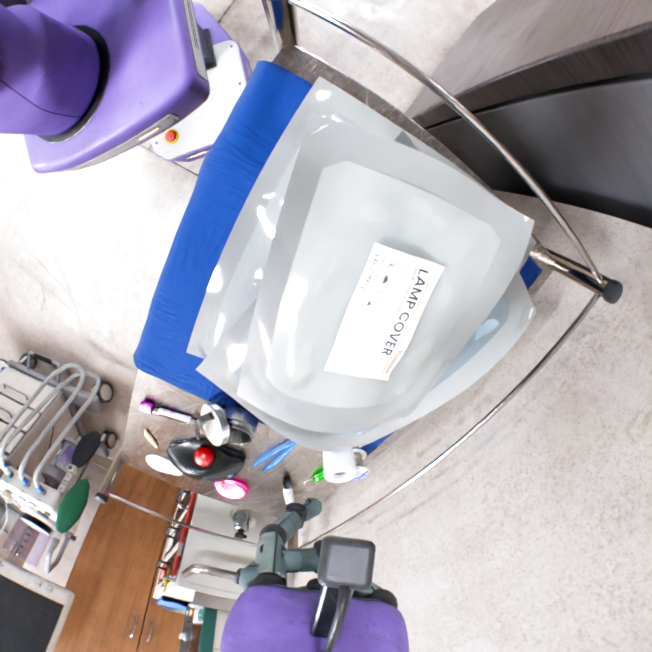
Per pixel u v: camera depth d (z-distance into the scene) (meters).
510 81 0.307
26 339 1.233
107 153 0.285
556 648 0.117
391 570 0.362
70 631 0.511
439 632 0.226
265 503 0.531
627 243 0.273
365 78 0.837
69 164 0.262
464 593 0.245
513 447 0.323
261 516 0.764
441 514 0.360
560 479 0.242
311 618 0.080
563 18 0.195
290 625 0.076
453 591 0.259
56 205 0.929
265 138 0.238
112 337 1.260
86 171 0.889
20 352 1.274
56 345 1.264
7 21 0.083
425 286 0.205
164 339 0.330
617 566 0.129
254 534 0.700
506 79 0.309
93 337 1.254
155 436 0.420
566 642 0.115
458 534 0.315
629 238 0.271
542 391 0.326
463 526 0.316
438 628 0.232
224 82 0.628
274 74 0.208
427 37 0.755
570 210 0.391
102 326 1.227
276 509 0.546
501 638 0.166
